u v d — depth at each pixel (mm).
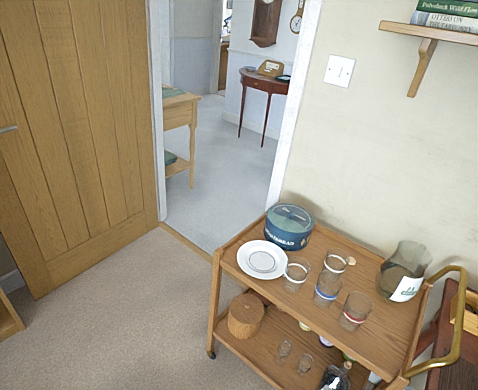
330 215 1100
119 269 1680
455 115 729
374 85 825
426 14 567
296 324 1233
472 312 758
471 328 722
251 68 3318
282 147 1096
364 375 1075
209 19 4341
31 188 1197
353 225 1053
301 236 951
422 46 604
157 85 1547
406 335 757
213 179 2636
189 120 2090
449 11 543
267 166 2958
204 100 4645
